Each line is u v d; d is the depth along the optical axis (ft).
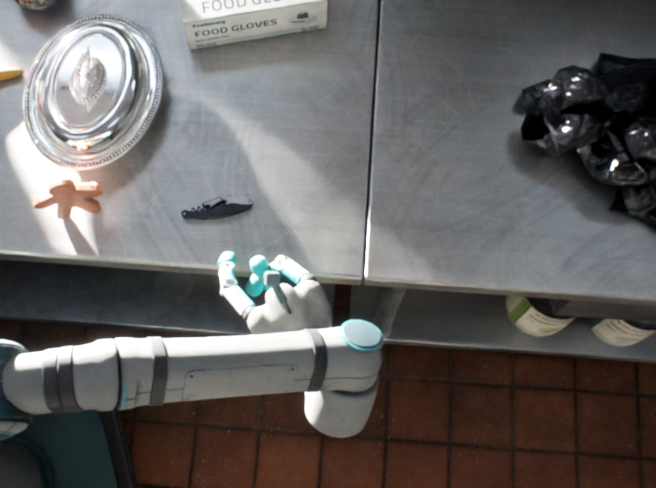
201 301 6.602
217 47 4.844
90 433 6.117
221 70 4.797
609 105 4.286
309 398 3.515
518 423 7.122
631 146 4.307
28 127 4.519
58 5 4.928
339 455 7.036
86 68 4.434
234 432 7.092
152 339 3.084
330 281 4.499
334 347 3.268
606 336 6.393
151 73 4.643
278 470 6.996
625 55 4.835
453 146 4.654
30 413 3.001
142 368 2.989
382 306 5.738
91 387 2.928
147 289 6.631
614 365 7.279
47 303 6.593
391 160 4.626
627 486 6.965
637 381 7.236
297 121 4.698
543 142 4.481
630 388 7.217
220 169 4.606
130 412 7.141
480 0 4.947
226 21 4.633
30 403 2.927
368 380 3.356
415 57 4.827
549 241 4.482
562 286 4.405
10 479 5.332
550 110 4.506
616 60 4.708
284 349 3.205
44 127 4.470
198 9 4.600
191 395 3.117
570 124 4.425
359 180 4.589
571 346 6.499
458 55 4.832
